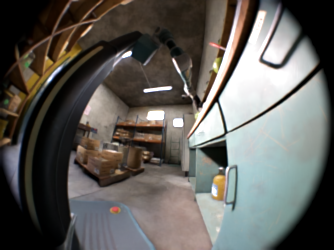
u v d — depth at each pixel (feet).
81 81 0.369
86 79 0.412
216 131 1.008
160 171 5.449
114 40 0.632
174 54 1.085
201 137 1.788
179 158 9.248
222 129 0.838
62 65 1.944
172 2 1.462
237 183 0.402
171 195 2.152
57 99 0.220
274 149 0.166
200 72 6.233
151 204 1.559
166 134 10.942
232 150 0.594
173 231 0.655
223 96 0.777
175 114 11.966
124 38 0.765
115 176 2.558
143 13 2.148
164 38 1.039
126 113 13.867
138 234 0.300
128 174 3.458
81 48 3.185
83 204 0.393
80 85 0.371
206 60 4.304
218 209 0.887
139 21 2.670
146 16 2.377
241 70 0.395
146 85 9.144
